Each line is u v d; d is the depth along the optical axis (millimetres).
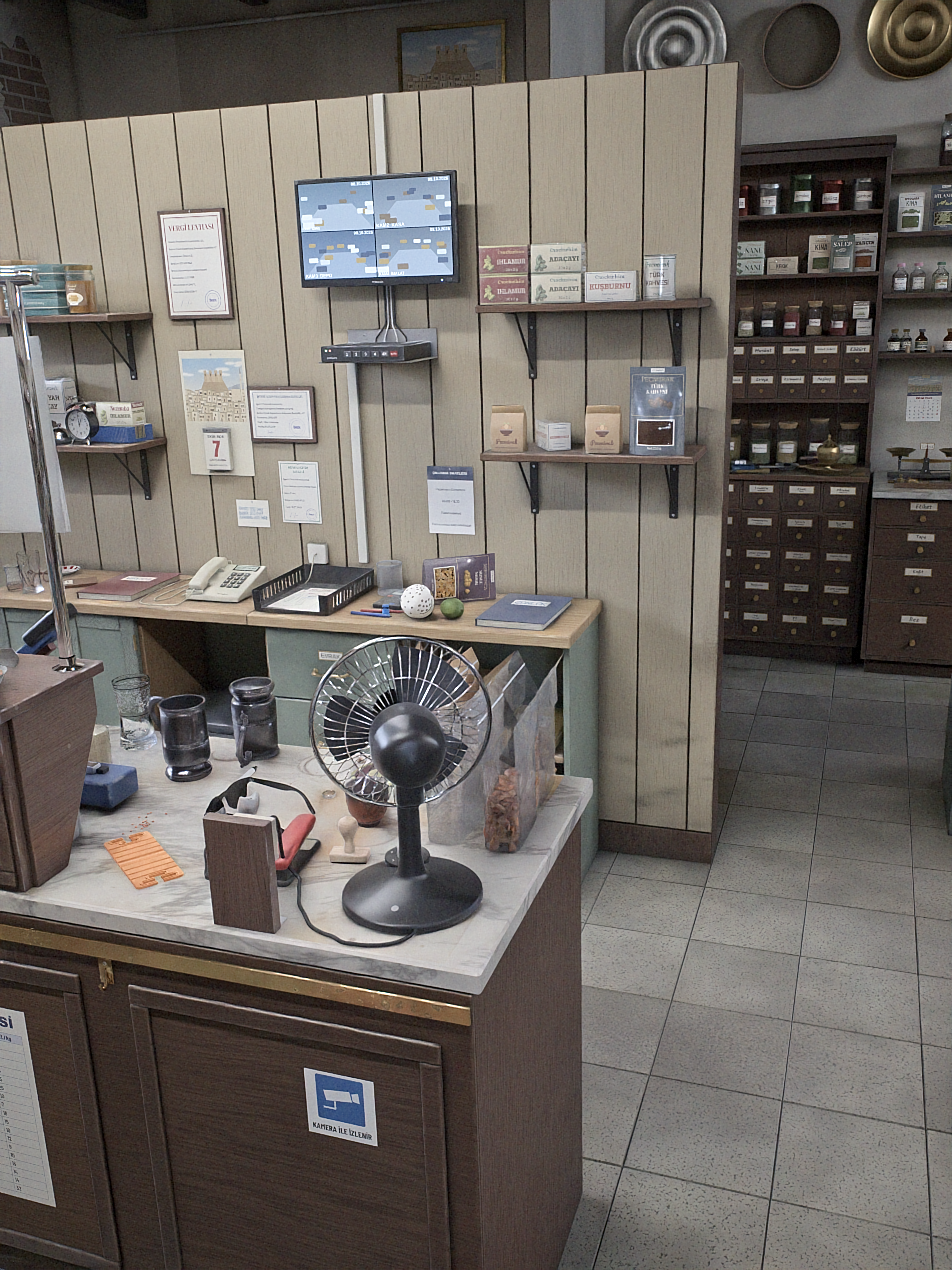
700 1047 2744
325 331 3496
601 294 2972
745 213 5247
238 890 1610
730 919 3287
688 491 3276
